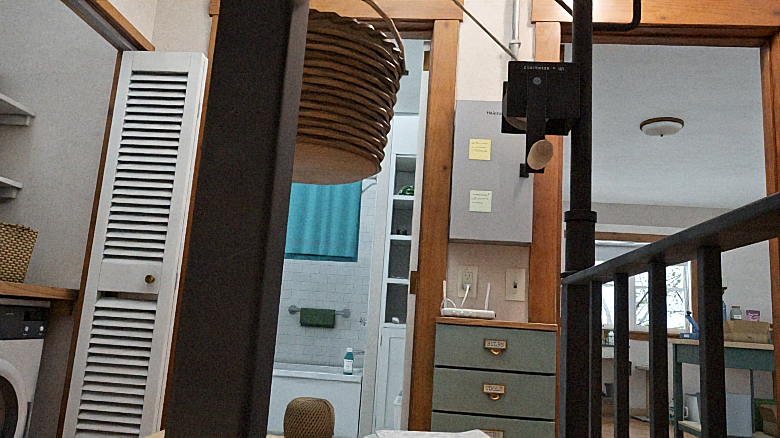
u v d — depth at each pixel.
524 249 2.160
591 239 0.772
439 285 2.143
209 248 0.086
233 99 0.090
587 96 0.810
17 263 2.097
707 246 0.402
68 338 2.239
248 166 0.088
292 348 5.032
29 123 2.418
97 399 2.064
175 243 2.143
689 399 6.673
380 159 0.832
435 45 2.315
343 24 0.754
